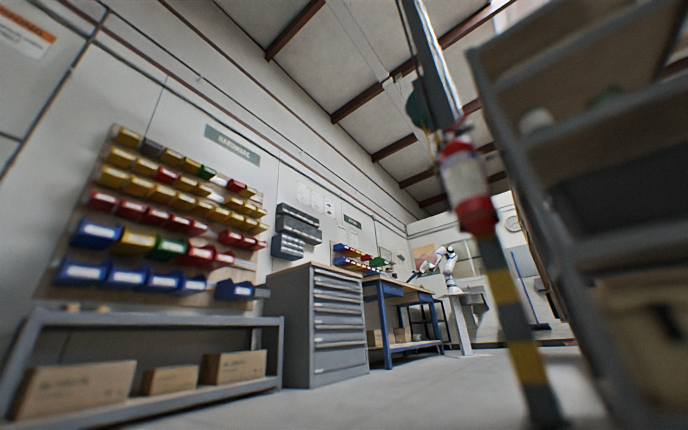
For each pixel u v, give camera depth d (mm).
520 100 1017
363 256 3709
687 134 852
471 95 4285
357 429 850
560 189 791
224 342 1841
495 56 1087
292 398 1412
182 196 1710
